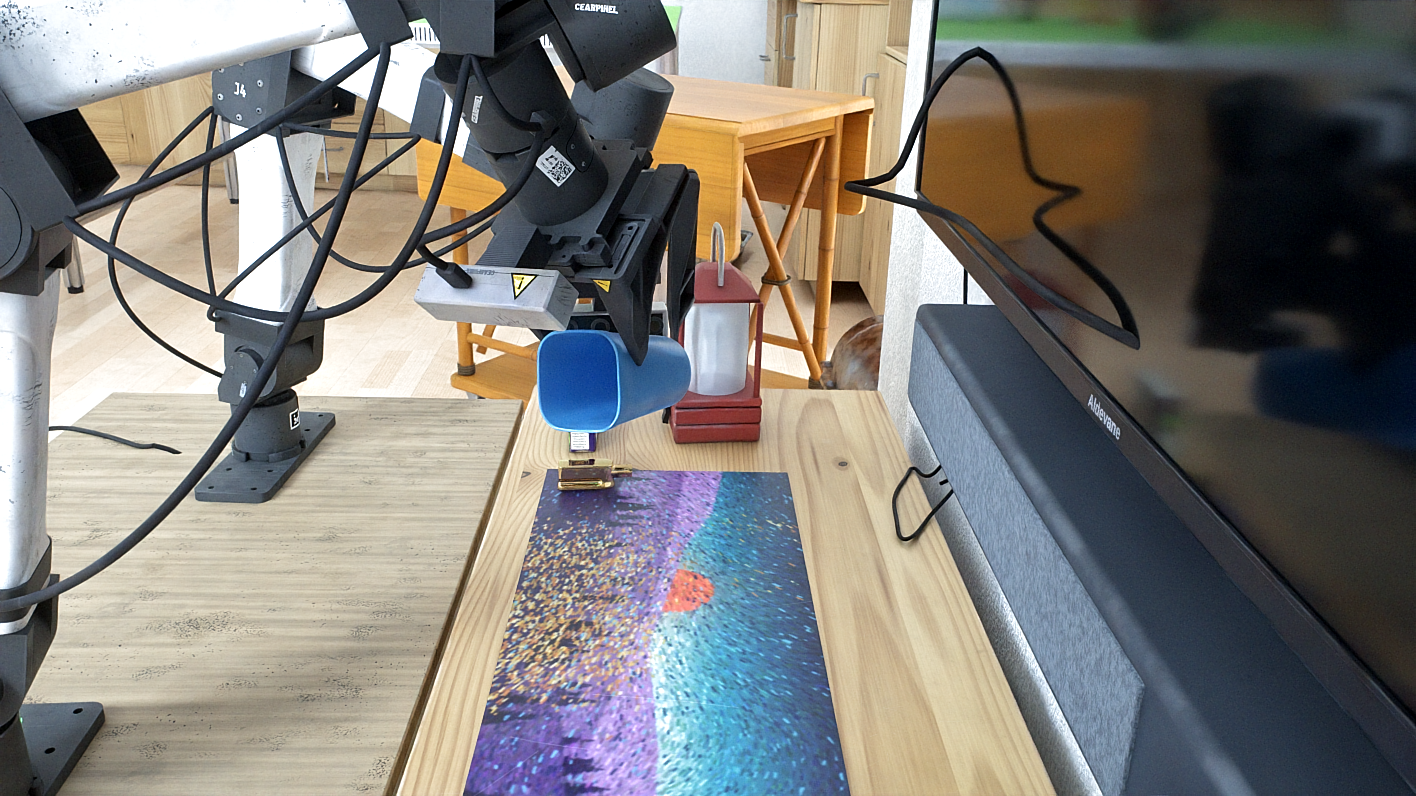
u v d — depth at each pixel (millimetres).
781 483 1115
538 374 727
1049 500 577
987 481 670
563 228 659
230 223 4153
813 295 3552
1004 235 721
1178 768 420
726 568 961
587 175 651
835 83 3210
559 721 768
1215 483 436
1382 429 335
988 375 740
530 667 824
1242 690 432
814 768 733
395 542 1023
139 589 940
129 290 3368
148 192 3713
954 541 1141
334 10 558
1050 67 639
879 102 3113
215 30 556
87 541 1010
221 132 4338
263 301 1075
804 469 1148
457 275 614
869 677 827
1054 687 549
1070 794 803
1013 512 618
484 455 1198
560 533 1008
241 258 1071
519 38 590
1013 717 790
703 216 1965
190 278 3502
